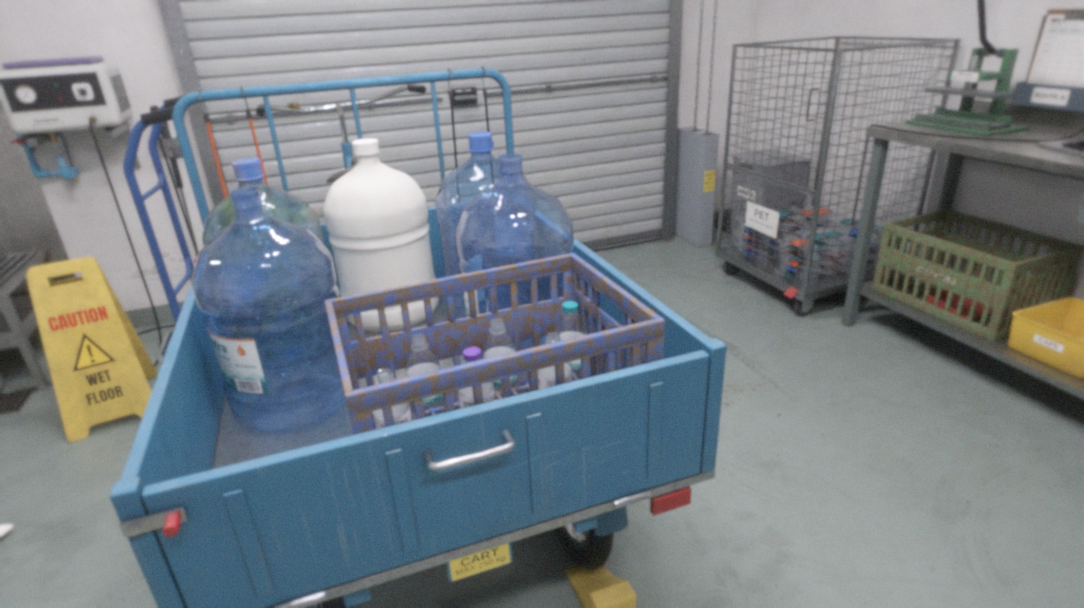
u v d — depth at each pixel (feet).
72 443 7.397
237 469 2.681
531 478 3.240
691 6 11.338
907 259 8.120
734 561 5.369
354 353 4.036
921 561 5.274
